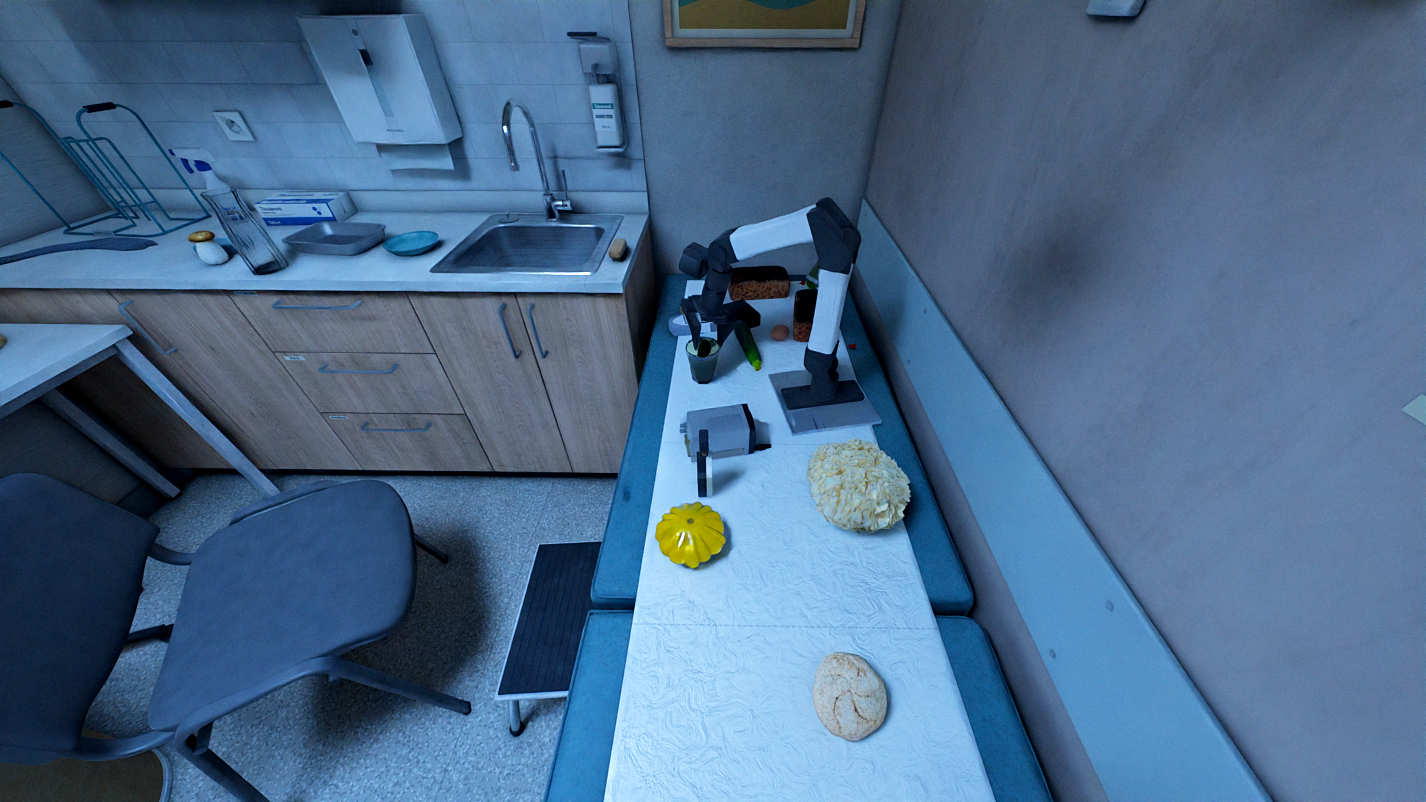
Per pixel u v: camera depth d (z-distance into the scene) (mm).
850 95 1353
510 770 1132
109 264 1262
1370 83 322
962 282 882
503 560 1557
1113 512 532
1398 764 305
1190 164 447
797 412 1087
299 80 1343
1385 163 314
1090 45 574
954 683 664
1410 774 300
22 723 691
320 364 1402
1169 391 466
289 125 1420
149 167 1506
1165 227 472
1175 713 445
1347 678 331
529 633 1159
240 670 869
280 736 1184
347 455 1673
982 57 820
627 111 1382
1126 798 498
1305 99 358
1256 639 388
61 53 1310
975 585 825
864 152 1451
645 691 655
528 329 1308
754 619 732
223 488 1786
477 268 1241
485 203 1556
